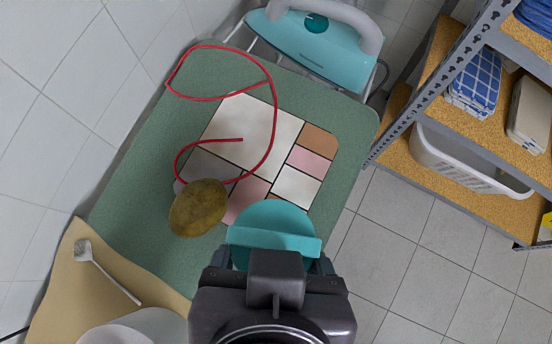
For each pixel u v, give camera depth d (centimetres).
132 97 60.2
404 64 125.4
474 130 79.6
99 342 33.1
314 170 51.1
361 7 110.4
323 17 51.6
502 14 42.2
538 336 111.4
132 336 33.3
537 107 74.0
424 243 129.3
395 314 122.6
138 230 50.7
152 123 55.5
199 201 43.8
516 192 99.3
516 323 114.6
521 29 45.2
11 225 43.5
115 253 49.9
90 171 58.2
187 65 58.1
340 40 50.9
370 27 45.5
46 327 47.1
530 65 46.8
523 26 45.4
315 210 49.8
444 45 87.1
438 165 113.2
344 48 50.5
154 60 61.0
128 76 56.0
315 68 55.9
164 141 54.4
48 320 47.4
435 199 133.8
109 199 52.4
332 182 50.7
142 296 47.9
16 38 31.5
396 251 129.5
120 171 53.6
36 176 45.2
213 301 18.1
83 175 56.7
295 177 51.0
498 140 78.4
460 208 120.7
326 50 51.6
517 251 123.1
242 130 53.6
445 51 86.6
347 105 53.9
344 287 20.2
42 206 49.2
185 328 43.8
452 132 81.3
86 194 60.0
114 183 53.1
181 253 49.4
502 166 79.7
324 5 46.1
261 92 55.6
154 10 53.3
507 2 39.5
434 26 91.9
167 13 57.1
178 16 60.8
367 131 52.5
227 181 51.0
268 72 56.5
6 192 40.3
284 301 17.5
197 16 67.2
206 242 49.6
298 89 55.3
